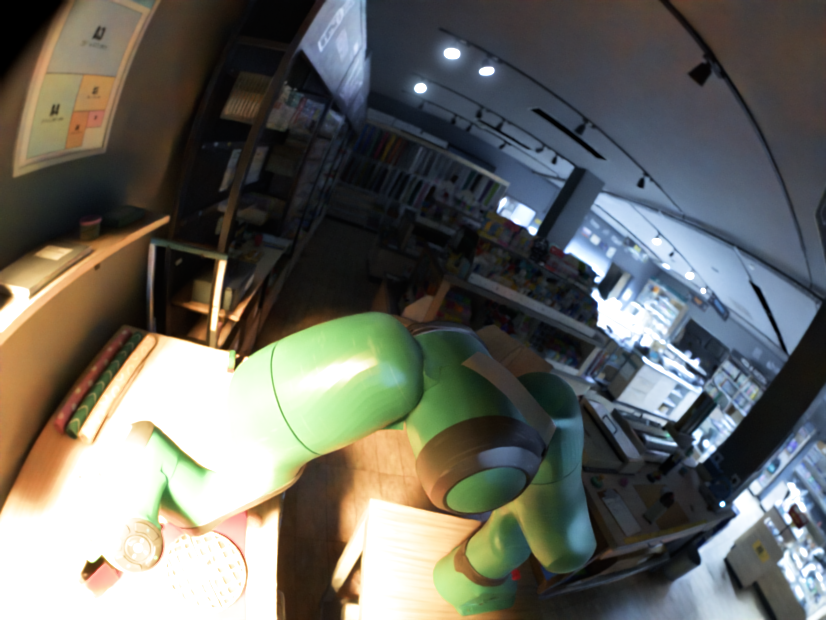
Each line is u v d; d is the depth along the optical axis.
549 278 2.926
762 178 1.396
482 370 0.304
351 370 0.238
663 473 1.827
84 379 0.509
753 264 2.992
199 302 1.059
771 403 1.907
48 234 0.279
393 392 0.252
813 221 1.245
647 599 2.097
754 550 2.687
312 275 3.817
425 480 0.266
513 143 5.438
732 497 2.145
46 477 0.319
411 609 0.611
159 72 0.362
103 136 0.313
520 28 1.415
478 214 4.478
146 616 0.321
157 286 0.985
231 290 1.079
